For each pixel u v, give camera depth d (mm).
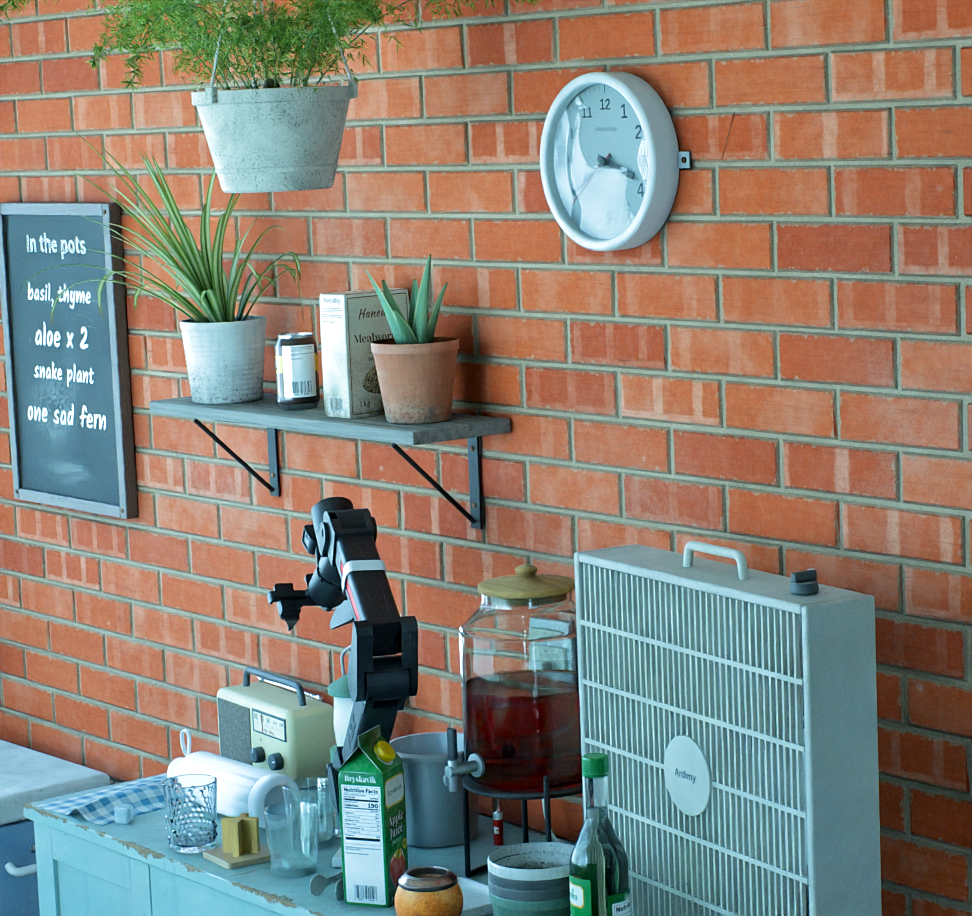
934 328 3172
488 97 3794
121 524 4768
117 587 4798
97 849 4021
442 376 3805
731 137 3410
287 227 4235
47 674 5047
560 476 3764
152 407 4277
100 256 4675
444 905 3385
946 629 3213
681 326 3529
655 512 3611
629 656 3328
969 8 3073
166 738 4722
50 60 4773
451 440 3956
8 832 4636
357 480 4168
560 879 3243
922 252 3173
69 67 4722
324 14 3502
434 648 4051
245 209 4325
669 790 3271
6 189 4958
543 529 3807
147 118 4534
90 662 4912
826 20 3254
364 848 3543
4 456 5085
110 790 4227
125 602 4785
